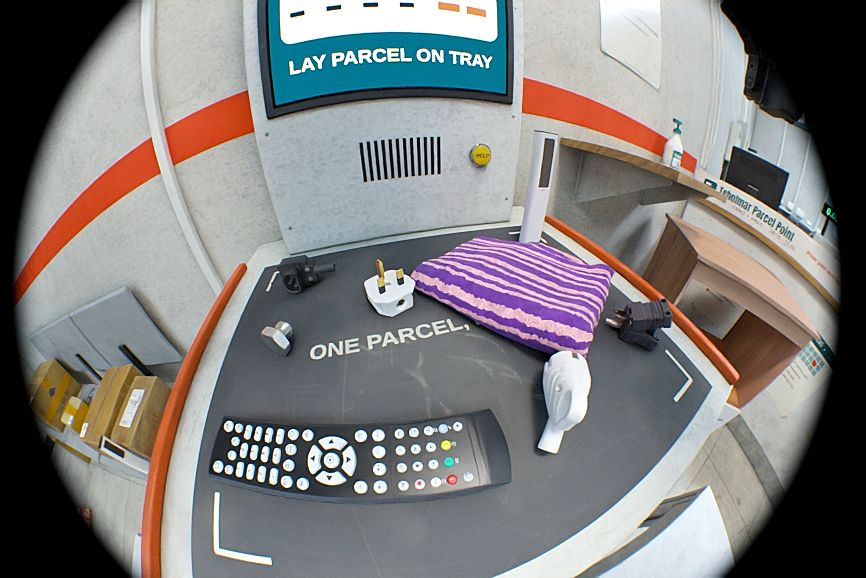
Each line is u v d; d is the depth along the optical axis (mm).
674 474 79
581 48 290
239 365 181
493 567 69
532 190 298
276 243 402
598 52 294
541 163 272
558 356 151
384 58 211
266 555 62
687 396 123
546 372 148
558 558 65
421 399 165
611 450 113
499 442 120
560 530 79
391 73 227
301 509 94
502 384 171
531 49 294
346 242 370
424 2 165
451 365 188
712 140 507
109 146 134
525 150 439
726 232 535
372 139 284
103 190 168
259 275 313
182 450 102
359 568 69
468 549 80
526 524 87
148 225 275
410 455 115
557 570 59
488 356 194
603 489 92
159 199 263
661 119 427
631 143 472
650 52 271
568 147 452
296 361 190
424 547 82
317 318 235
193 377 163
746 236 423
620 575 77
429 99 267
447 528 91
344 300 258
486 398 163
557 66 321
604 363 174
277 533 77
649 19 192
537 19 247
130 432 215
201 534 55
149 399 313
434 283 243
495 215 414
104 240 219
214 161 282
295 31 153
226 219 353
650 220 716
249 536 69
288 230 326
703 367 141
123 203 216
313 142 263
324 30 165
